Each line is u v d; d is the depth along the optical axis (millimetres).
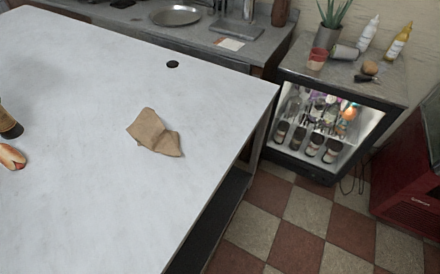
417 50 1195
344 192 1570
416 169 1106
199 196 559
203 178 595
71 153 633
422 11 1074
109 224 503
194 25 1285
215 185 582
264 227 1385
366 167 1726
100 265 447
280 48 1279
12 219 501
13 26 1200
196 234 1125
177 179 589
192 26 1274
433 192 1071
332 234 1369
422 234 1315
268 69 1199
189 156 642
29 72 900
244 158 1706
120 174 593
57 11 1562
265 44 1153
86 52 1025
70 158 621
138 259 457
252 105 807
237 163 1709
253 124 741
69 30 1178
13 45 1052
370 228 1401
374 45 1280
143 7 1458
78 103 781
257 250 1293
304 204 1499
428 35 1127
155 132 628
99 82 869
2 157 570
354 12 1219
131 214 521
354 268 1243
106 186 567
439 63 1184
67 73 904
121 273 439
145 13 1386
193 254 1061
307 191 1566
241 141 688
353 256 1286
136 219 513
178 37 1171
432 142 1098
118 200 543
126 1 1518
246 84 895
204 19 1352
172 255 466
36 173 585
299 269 1232
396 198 1220
